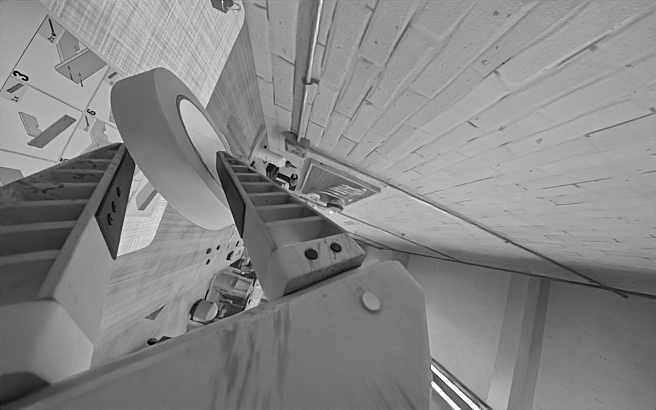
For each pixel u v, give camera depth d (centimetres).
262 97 64.9
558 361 147.8
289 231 7.6
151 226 36.3
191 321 385.8
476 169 61.3
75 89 17.6
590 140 38.1
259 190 9.7
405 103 47.1
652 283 94.7
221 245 87.7
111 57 19.5
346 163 92.2
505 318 170.5
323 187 136.7
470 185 71.6
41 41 14.3
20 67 13.8
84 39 16.8
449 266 283.7
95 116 20.2
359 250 7.1
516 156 49.9
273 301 5.2
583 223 67.2
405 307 5.3
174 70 27.7
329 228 8.3
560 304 159.4
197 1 26.5
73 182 6.4
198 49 30.4
